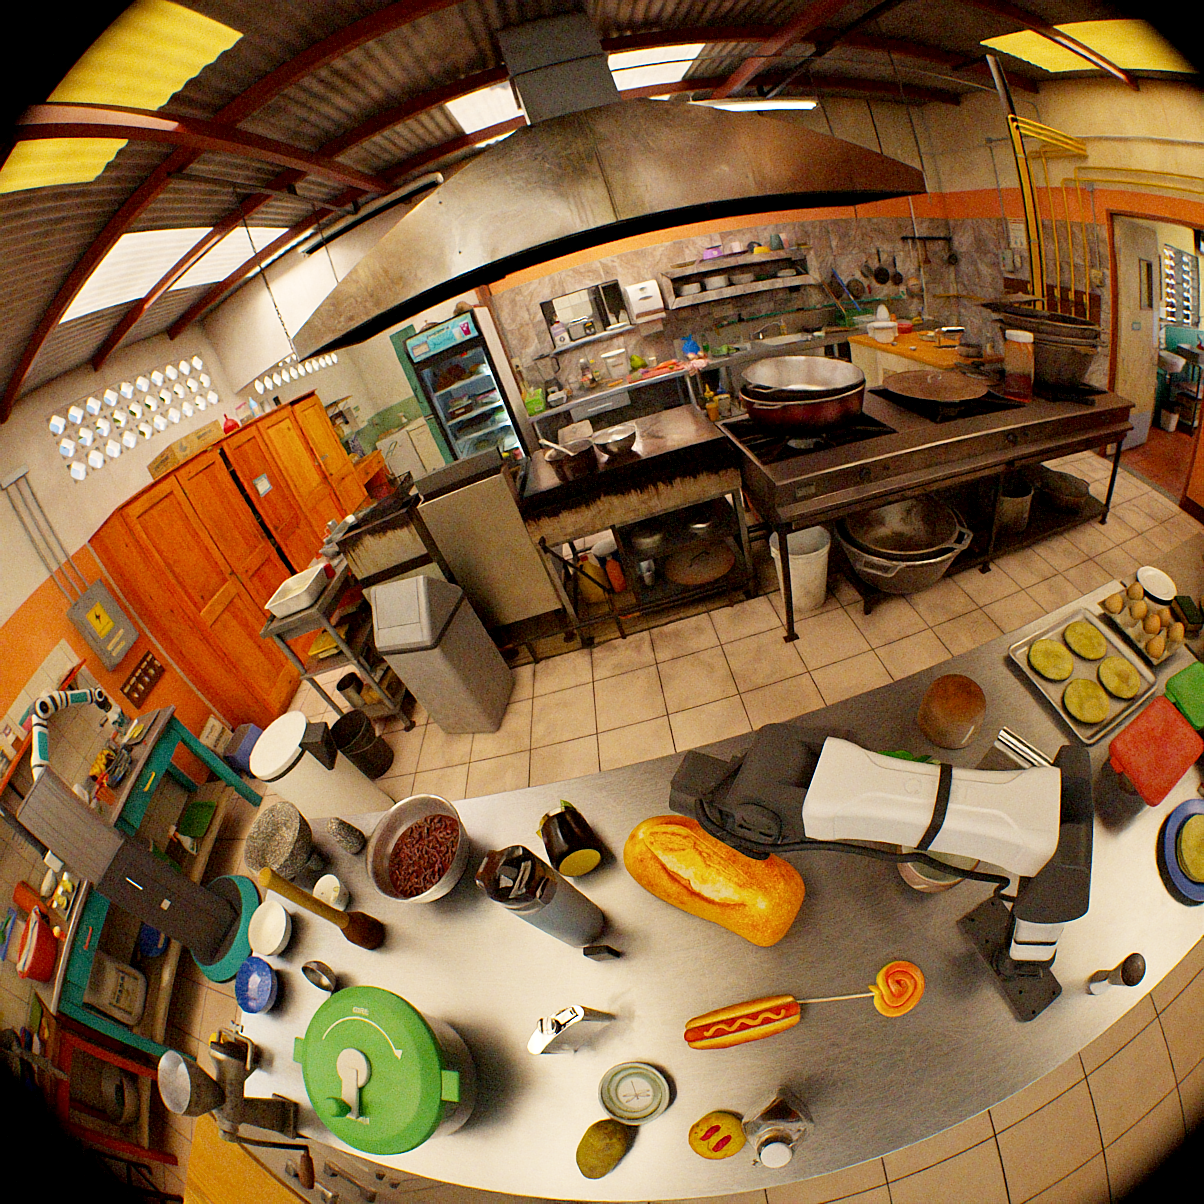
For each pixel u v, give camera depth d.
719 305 3.577
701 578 2.456
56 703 0.935
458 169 2.649
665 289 3.225
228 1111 0.232
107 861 0.839
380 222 2.762
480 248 1.527
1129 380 2.021
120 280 1.139
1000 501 1.980
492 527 2.158
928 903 0.488
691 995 0.499
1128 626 0.636
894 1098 0.291
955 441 1.566
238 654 2.524
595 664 2.432
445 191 1.347
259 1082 0.373
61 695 0.978
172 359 2.465
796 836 0.316
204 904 1.185
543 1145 0.338
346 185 2.066
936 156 2.537
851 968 0.461
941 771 0.255
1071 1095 0.354
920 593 2.123
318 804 1.559
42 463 1.260
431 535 2.254
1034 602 1.801
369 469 4.984
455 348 3.069
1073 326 1.384
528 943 0.613
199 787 2.109
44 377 1.123
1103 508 1.916
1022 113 1.334
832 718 0.793
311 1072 0.326
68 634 1.454
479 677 2.155
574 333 3.661
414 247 1.471
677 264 3.124
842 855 0.597
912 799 0.253
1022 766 0.573
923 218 3.001
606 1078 0.407
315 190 1.881
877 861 0.569
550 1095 0.405
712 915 0.538
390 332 5.717
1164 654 0.531
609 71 1.176
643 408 4.096
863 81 1.853
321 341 1.624
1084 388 1.681
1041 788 0.209
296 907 0.716
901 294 3.507
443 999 0.547
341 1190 0.306
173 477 2.121
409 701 2.612
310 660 2.223
